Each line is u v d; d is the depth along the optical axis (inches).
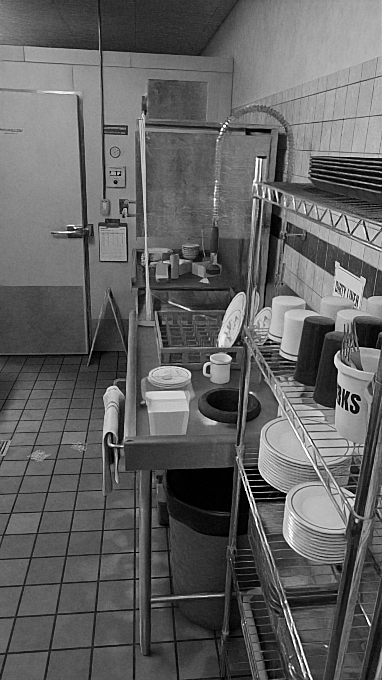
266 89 112.63
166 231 99.61
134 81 149.59
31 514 99.41
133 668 71.02
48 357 171.28
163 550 91.82
